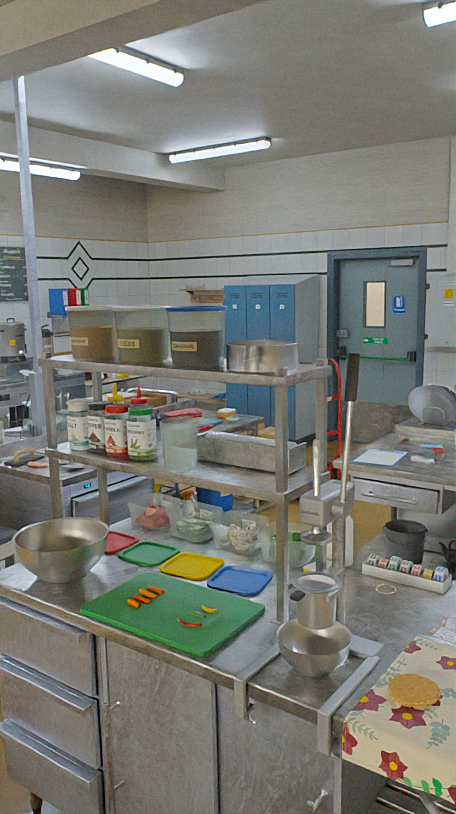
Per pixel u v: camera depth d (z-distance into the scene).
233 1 2.790
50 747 2.122
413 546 3.748
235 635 1.783
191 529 2.451
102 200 8.254
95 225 8.199
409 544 3.726
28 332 7.533
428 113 5.643
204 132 6.181
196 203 8.400
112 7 2.922
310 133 6.311
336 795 1.515
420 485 3.439
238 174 7.978
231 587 2.041
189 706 1.754
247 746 1.688
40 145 5.919
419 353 7.021
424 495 3.401
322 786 1.569
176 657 1.704
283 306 7.223
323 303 7.583
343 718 1.438
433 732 1.384
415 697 1.470
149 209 8.858
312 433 7.719
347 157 7.158
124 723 1.921
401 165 6.837
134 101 5.094
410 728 1.397
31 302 3.912
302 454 1.982
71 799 2.092
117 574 2.174
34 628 2.065
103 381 7.680
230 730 1.714
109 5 2.930
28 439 3.896
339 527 1.657
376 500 3.562
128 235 8.663
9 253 7.224
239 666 1.638
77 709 1.947
